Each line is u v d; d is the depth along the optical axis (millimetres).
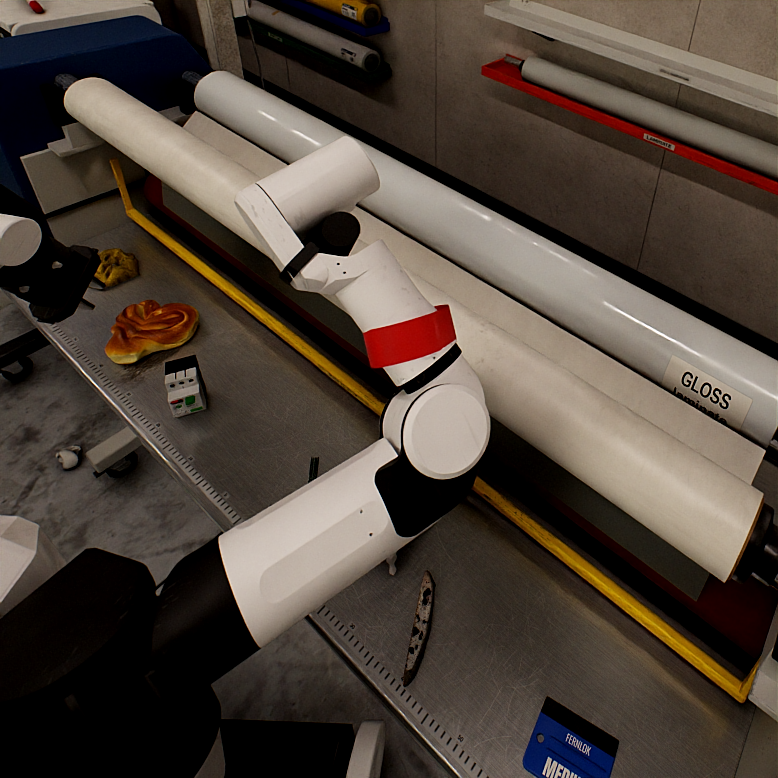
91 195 1363
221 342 1192
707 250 2495
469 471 533
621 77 2403
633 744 755
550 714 764
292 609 461
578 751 739
